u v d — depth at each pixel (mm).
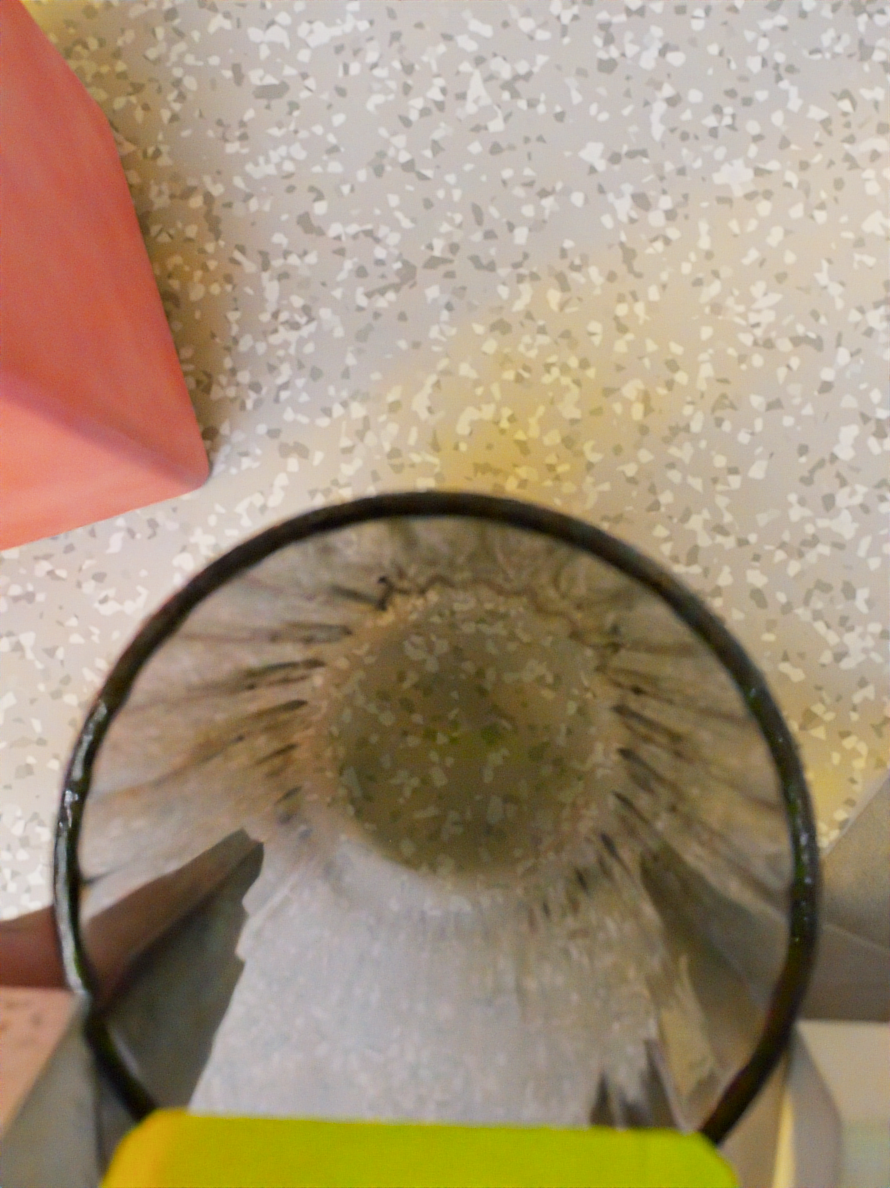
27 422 120
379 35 188
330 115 188
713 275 183
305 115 188
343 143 188
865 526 180
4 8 142
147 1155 54
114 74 190
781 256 183
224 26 190
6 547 182
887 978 95
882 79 183
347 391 186
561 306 184
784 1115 85
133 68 190
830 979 94
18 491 148
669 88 185
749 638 181
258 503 186
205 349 188
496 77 187
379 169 187
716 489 182
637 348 183
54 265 130
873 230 182
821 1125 76
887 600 180
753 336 183
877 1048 80
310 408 186
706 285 183
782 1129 85
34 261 123
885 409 181
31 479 144
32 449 131
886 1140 72
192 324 188
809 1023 82
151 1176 51
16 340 109
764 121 184
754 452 182
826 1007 88
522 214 186
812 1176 78
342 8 189
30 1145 74
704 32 185
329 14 189
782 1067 85
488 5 187
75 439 132
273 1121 55
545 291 185
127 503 176
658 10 186
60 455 137
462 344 185
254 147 189
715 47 185
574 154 185
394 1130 54
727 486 182
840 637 180
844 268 182
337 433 186
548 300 185
